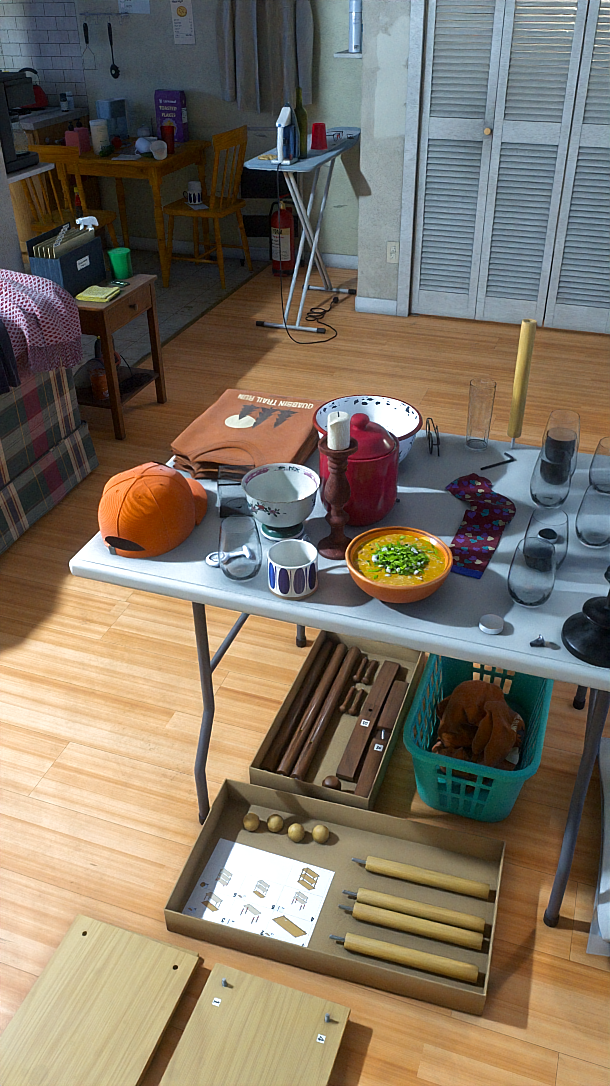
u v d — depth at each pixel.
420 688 2.079
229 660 2.497
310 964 1.714
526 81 4.089
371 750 2.156
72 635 2.597
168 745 2.229
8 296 2.872
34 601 2.736
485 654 1.423
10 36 5.552
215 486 1.861
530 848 1.959
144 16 5.214
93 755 2.203
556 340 4.551
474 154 4.342
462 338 4.586
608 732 2.250
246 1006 1.622
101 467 3.456
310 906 1.840
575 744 2.217
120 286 3.518
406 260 4.694
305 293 4.708
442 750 2.145
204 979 1.713
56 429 3.172
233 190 5.196
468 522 1.726
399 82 4.240
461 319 4.827
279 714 2.216
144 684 2.418
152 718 2.309
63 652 2.533
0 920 1.822
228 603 1.555
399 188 4.516
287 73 5.035
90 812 2.055
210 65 5.243
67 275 3.345
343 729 2.264
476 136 4.279
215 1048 1.559
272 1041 1.568
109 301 3.372
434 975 1.711
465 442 2.018
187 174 5.667
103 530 1.637
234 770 2.158
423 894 1.861
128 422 3.790
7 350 2.752
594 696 1.787
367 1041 1.610
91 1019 1.617
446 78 4.197
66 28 5.406
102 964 1.707
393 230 4.645
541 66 4.039
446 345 4.505
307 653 2.519
